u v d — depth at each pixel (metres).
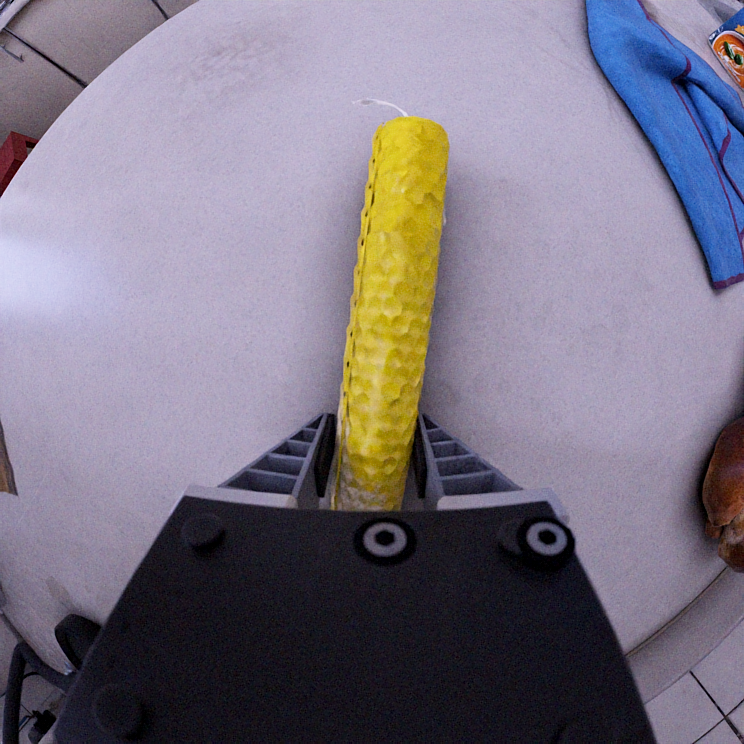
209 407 0.127
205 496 0.063
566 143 0.108
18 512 0.146
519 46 0.102
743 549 0.086
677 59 0.072
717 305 0.111
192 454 0.129
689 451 0.121
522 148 0.110
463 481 0.077
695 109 0.093
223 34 0.105
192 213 0.118
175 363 0.125
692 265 0.110
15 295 0.126
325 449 0.098
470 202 0.114
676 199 0.107
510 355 0.120
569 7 0.093
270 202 0.117
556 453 0.123
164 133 0.114
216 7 0.102
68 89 0.555
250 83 0.110
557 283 0.116
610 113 0.104
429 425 0.112
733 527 0.096
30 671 0.201
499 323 0.119
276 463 0.088
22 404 0.133
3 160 0.445
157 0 0.461
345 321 0.121
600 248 0.113
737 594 0.101
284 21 0.104
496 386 0.121
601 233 0.112
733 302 0.110
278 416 0.126
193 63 0.108
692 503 0.124
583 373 0.119
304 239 0.118
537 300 0.117
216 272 0.120
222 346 0.124
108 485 0.134
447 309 0.119
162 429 0.129
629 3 0.080
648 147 0.104
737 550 0.090
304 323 0.121
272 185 0.116
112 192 0.117
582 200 0.111
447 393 0.122
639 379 0.118
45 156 0.115
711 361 0.115
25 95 0.411
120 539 0.139
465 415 0.123
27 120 0.510
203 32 0.105
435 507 0.073
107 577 0.144
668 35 0.078
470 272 0.117
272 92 0.110
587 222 0.112
